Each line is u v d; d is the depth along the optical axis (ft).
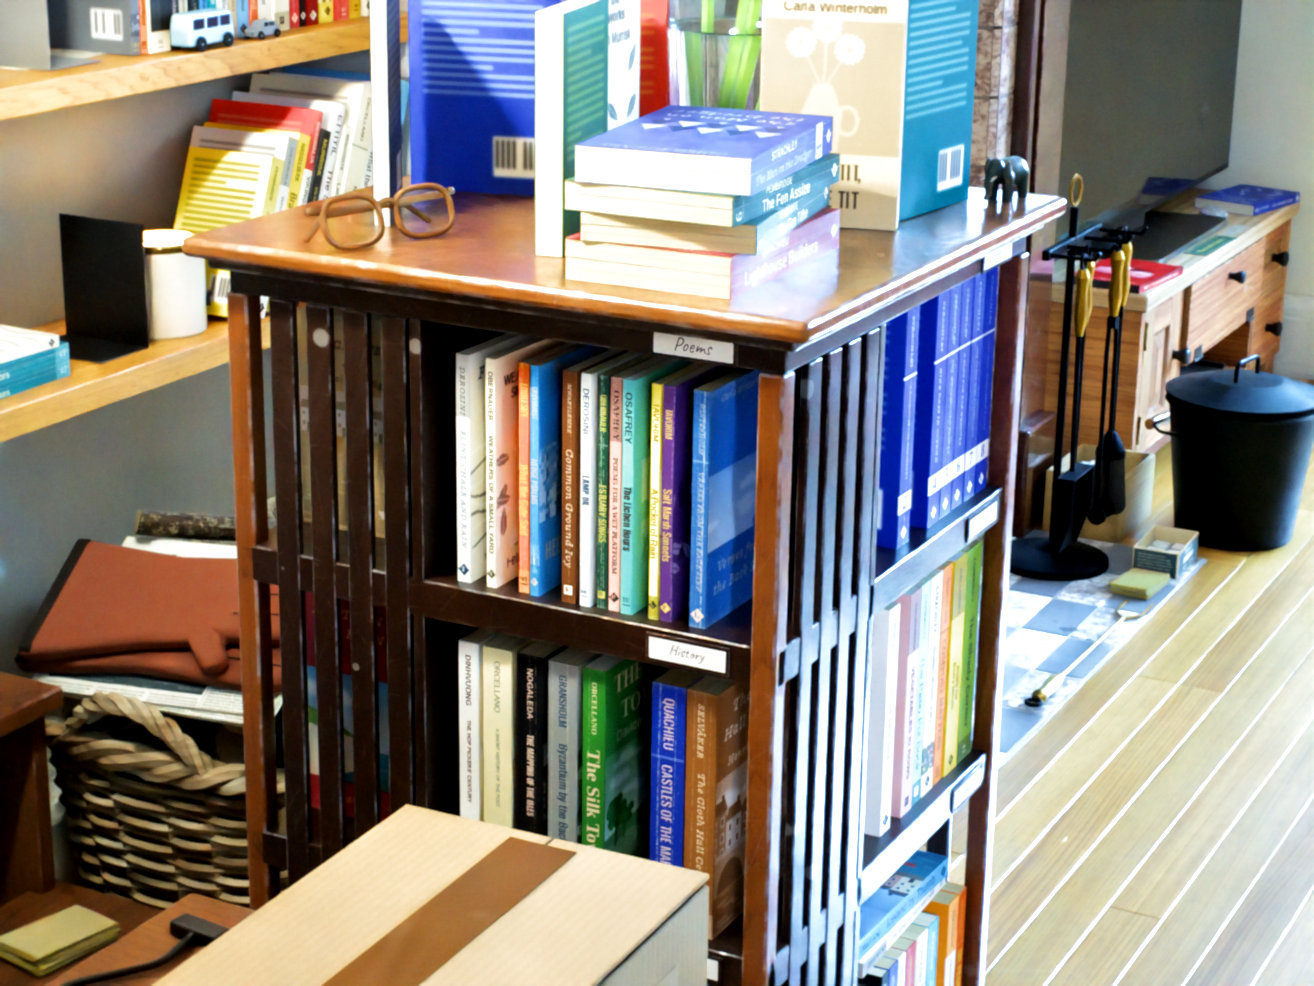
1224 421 13.294
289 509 6.377
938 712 7.008
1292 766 10.843
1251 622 12.540
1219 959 9.163
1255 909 9.548
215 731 7.995
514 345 6.234
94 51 8.248
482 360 6.108
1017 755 10.910
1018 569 13.100
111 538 9.306
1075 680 11.714
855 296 5.707
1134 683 11.733
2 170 8.486
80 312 8.574
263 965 4.702
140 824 8.107
